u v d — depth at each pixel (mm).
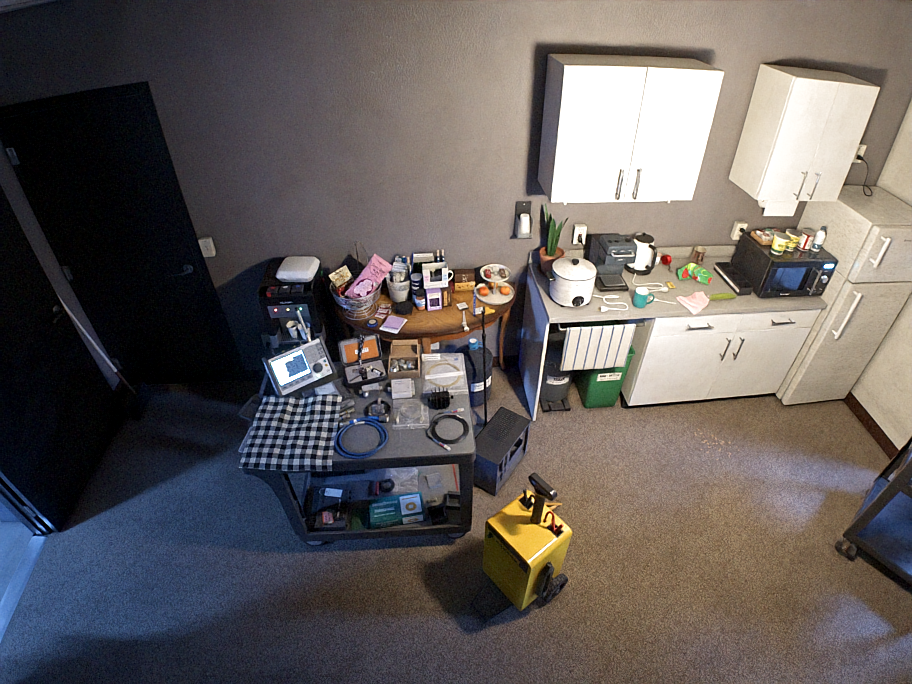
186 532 2631
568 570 2465
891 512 2389
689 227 3035
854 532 2297
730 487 2811
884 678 1903
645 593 2350
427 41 2271
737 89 2486
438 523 2486
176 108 2354
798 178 2504
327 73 2328
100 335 3222
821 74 2292
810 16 2234
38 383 2489
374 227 2892
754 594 2301
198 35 2148
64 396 2696
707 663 2065
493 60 2348
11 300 2300
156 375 3496
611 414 3295
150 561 2483
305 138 2525
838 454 2950
